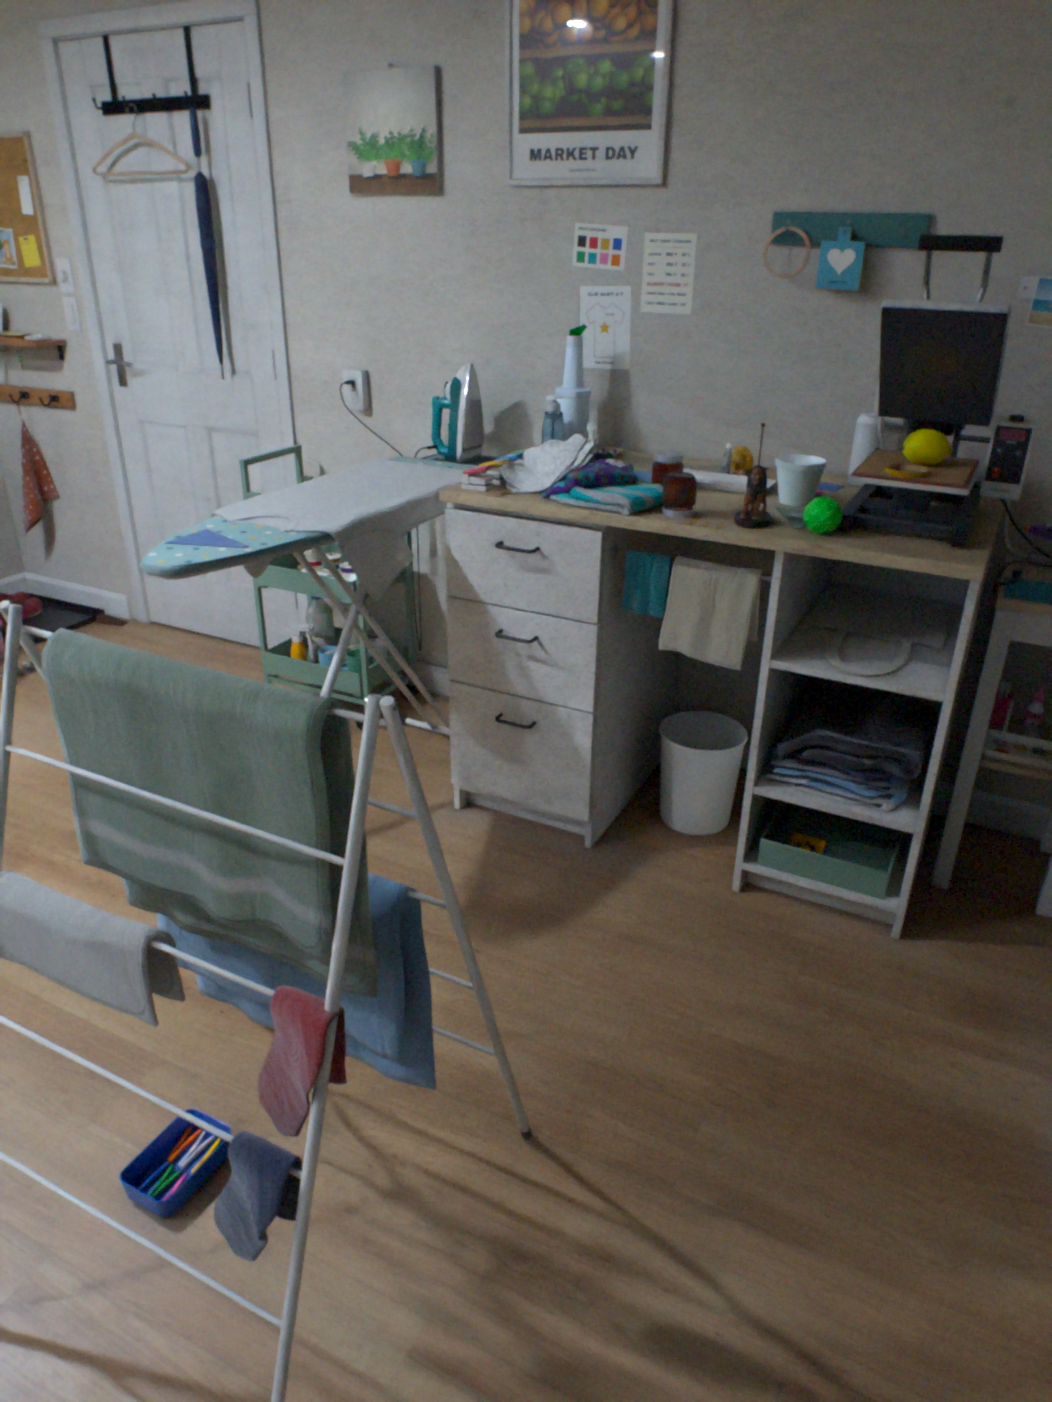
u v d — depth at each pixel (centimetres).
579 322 266.3
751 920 229.8
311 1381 136.0
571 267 261.4
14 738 306.2
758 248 238.4
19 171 334.9
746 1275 151.0
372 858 250.5
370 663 312.9
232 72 285.0
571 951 219.1
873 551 190.2
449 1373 137.3
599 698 237.2
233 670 355.2
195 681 113.6
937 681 203.2
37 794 276.2
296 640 320.0
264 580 308.2
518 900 235.6
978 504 217.2
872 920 230.2
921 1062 190.6
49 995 204.1
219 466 348.0
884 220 222.2
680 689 296.0
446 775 289.0
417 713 325.6
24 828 260.6
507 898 236.2
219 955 150.1
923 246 189.4
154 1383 135.4
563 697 238.7
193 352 332.4
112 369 352.6
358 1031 141.6
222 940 136.9
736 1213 160.7
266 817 116.1
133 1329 142.1
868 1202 162.7
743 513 204.7
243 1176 113.4
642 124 238.7
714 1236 156.9
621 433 273.1
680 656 291.7
